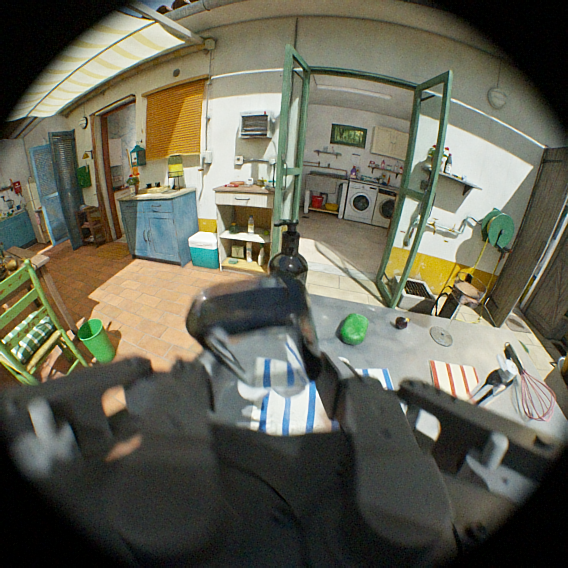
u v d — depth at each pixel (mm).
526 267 1300
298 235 350
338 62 1167
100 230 2846
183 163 2001
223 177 2024
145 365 58
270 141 1735
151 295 1813
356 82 2076
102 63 887
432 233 1825
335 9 789
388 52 990
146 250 2241
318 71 1279
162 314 1617
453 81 951
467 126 1144
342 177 4187
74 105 1498
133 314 1570
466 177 1372
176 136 1926
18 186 2263
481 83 849
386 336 465
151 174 2134
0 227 1930
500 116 942
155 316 1586
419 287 1987
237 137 1761
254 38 1120
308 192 4244
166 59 1218
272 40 1120
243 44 1168
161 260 2324
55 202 2699
